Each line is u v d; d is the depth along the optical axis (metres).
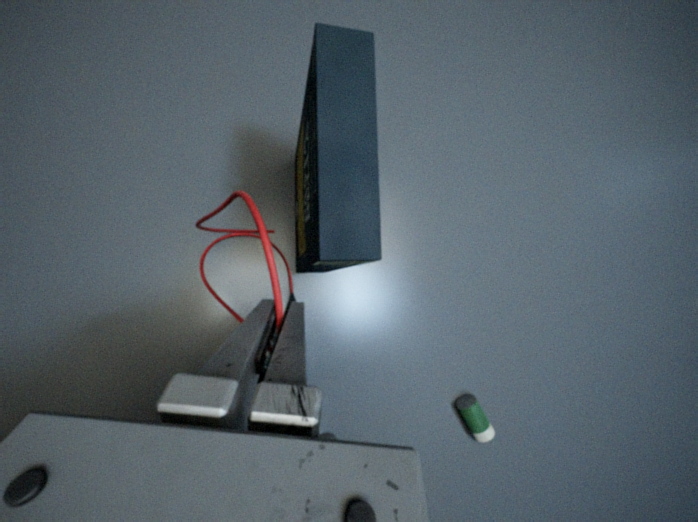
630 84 0.489
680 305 0.473
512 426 0.388
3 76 0.293
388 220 0.373
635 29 0.502
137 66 0.321
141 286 0.305
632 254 0.459
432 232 0.385
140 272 0.306
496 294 0.399
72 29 0.310
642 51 0.501
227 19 0.348
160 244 0.312
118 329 0.298
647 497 0.428
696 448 0.457
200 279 0.318
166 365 0.304
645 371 0.446
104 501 0.060
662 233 0.477
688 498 0.445
